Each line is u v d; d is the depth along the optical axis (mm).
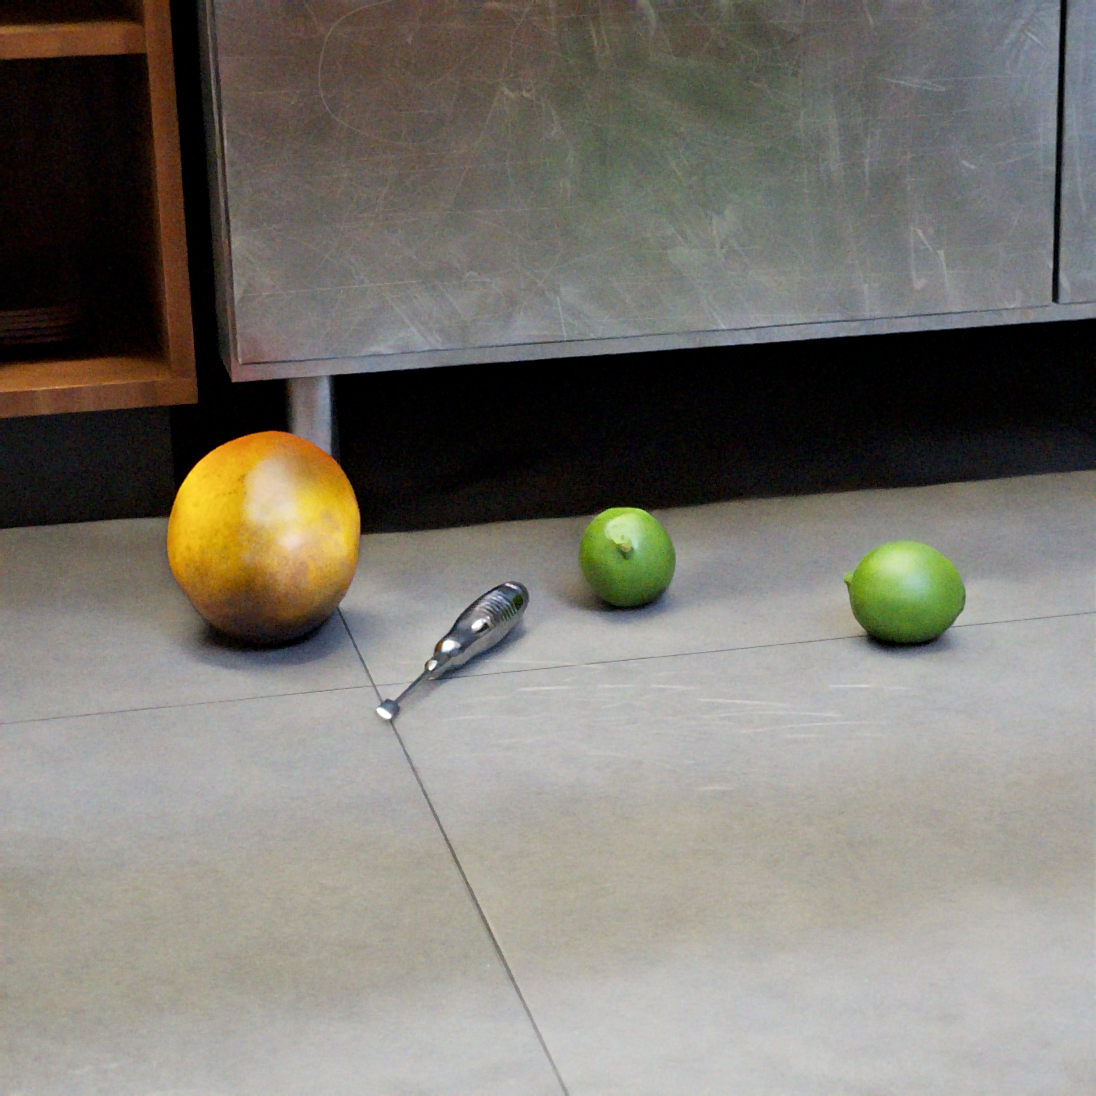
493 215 1648
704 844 1172
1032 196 1732
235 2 1572
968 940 1061
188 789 1262
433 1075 957
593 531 1515
